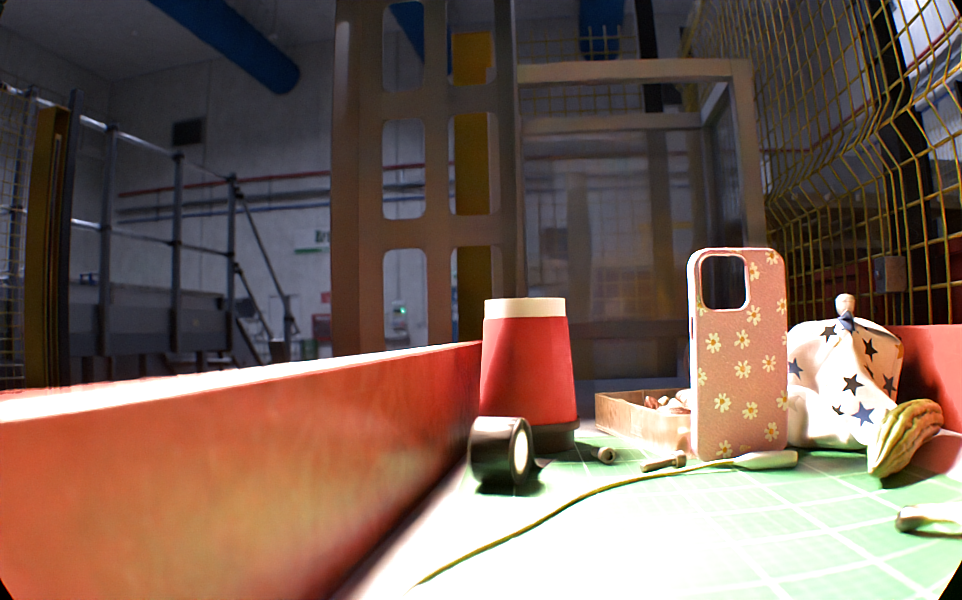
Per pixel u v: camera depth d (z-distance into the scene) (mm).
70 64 17415
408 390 387
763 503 328
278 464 213
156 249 19021
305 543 229
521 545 291
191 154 19013
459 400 548
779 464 401
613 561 263
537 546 289
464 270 1768
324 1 16095
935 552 202
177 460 155
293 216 18351
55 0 13350
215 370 5442
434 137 1097
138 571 132
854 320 510
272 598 198
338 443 270
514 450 403
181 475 156
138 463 138
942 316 692
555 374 517
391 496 341
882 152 744
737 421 438
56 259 2086
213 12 13630
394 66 18152
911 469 346
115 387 153
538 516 326
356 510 286
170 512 149
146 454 142
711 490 368
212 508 169
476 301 1758
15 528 93
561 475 434
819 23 14361
